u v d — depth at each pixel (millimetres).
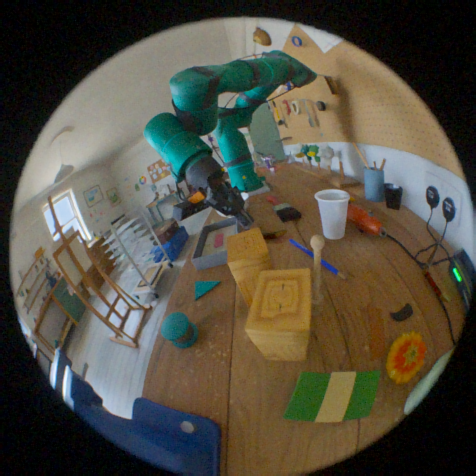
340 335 142
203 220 3405
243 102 437
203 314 232
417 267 144
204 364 161
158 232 2373
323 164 894
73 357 843
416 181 205
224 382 136
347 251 246
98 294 1103
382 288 161
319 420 53
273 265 280
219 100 2718
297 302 111
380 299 150
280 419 82
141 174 3851
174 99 190
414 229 205
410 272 148
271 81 225
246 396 116
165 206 4495
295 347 111
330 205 242
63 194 1801
